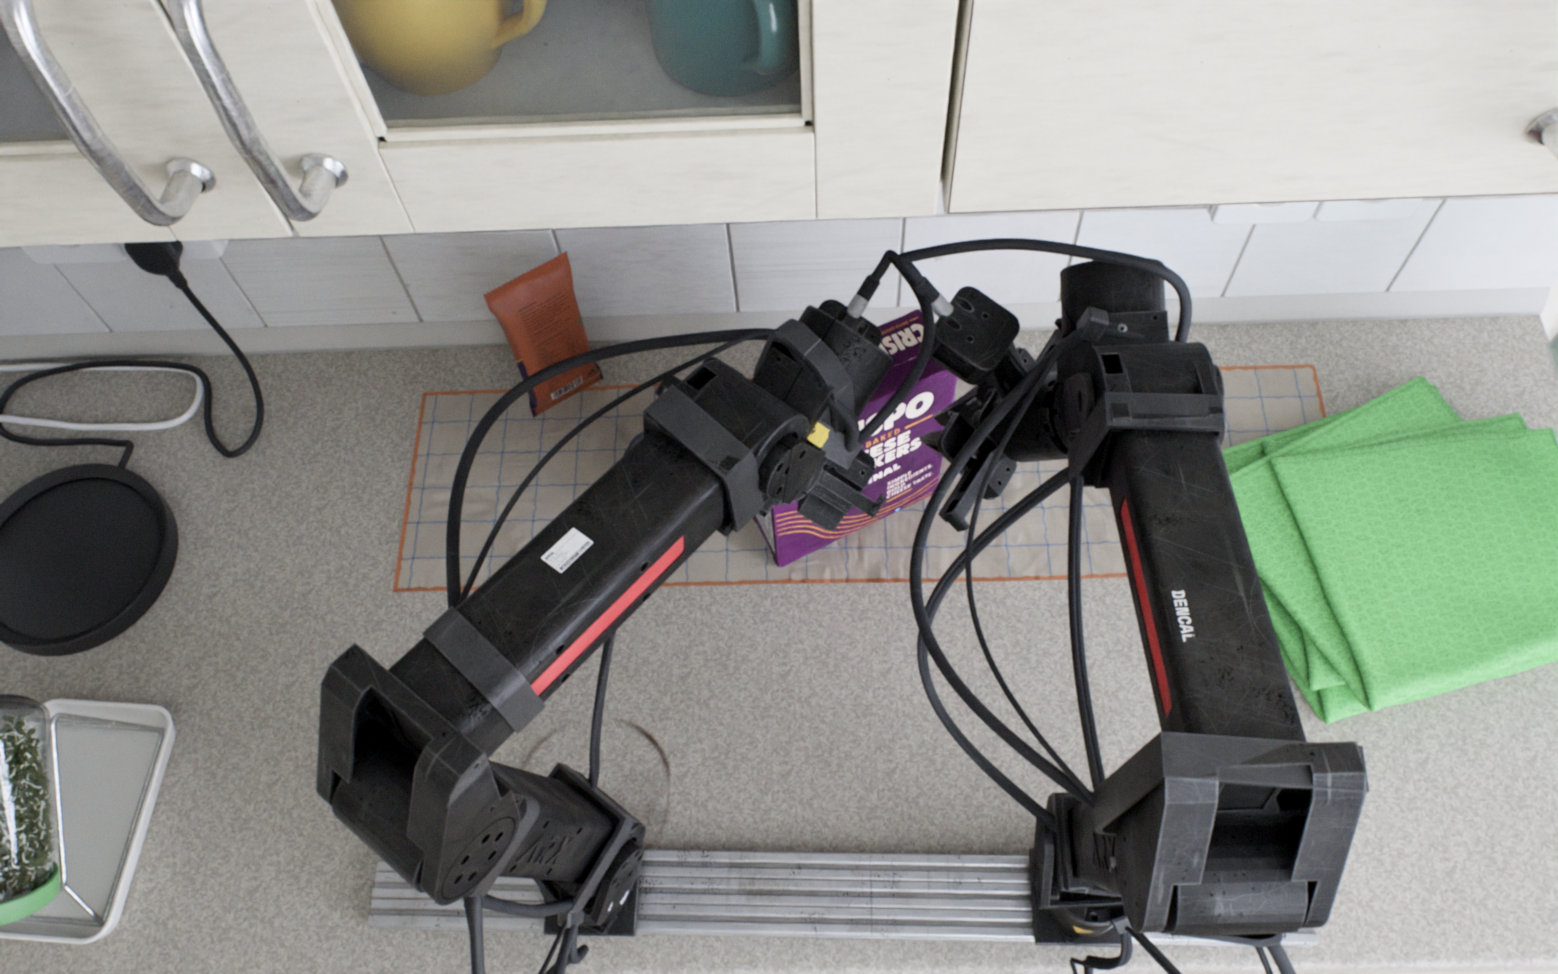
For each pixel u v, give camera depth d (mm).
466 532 1129
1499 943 937
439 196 559
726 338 729
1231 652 572
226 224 574
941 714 854
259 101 507
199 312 1096
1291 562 1038
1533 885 955
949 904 946
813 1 466
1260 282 1162
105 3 463
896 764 1017
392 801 595
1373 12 473
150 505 1140
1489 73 500
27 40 428
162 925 981
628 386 1194
